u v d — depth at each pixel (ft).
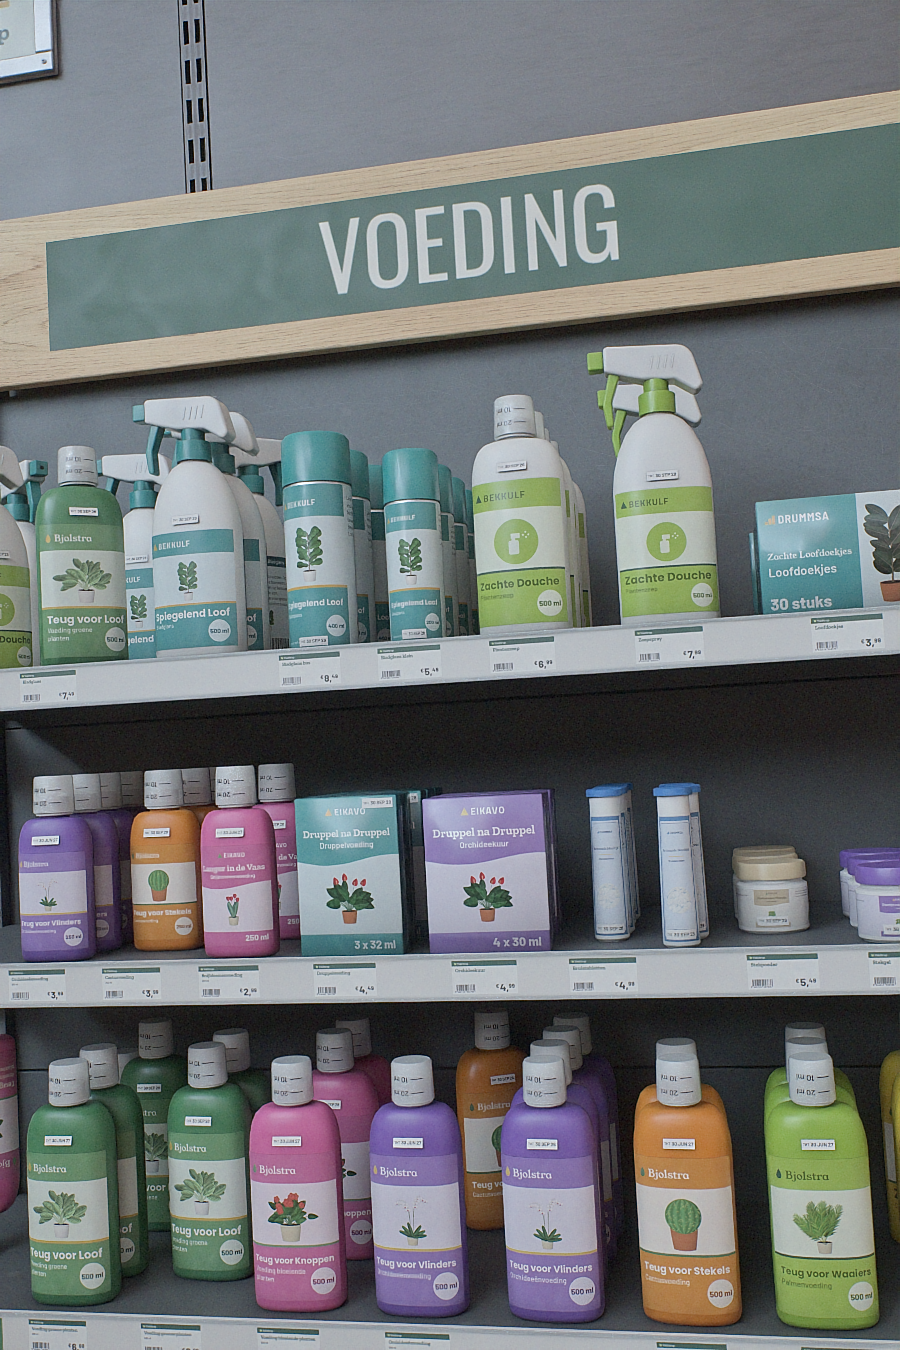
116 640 4.173
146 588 4.705
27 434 5.240
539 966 3.673
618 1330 3.625
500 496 3.824
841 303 4.627
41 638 4.130
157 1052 4.628
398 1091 3.827
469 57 5.150
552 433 4.814
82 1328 3.895
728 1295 3.608
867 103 4.528
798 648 3.571
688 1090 3.669
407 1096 3.814
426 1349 3.688
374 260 4.858
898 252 4.485
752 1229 4.316
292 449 3.969
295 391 5.021
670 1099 3.673
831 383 4.622
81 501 4.155
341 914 3.865
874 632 3.531
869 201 4.510
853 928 3.876
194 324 4.991
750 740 4.624
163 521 4.046
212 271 4.985
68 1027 5.092
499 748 4.802
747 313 4.691
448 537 4.121
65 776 4.102
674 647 3.636
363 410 4.963
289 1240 3.851
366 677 3.811
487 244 4.774
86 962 3.949
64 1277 3.977
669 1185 3.642
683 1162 3.634
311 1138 3.864
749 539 4.229
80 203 5.463
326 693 4.943
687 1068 3.675
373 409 4.955
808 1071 3.606
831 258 4.529
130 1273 4.177
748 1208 4.510
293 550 3.962
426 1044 4.807
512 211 4.761
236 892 3.923
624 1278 3.975
